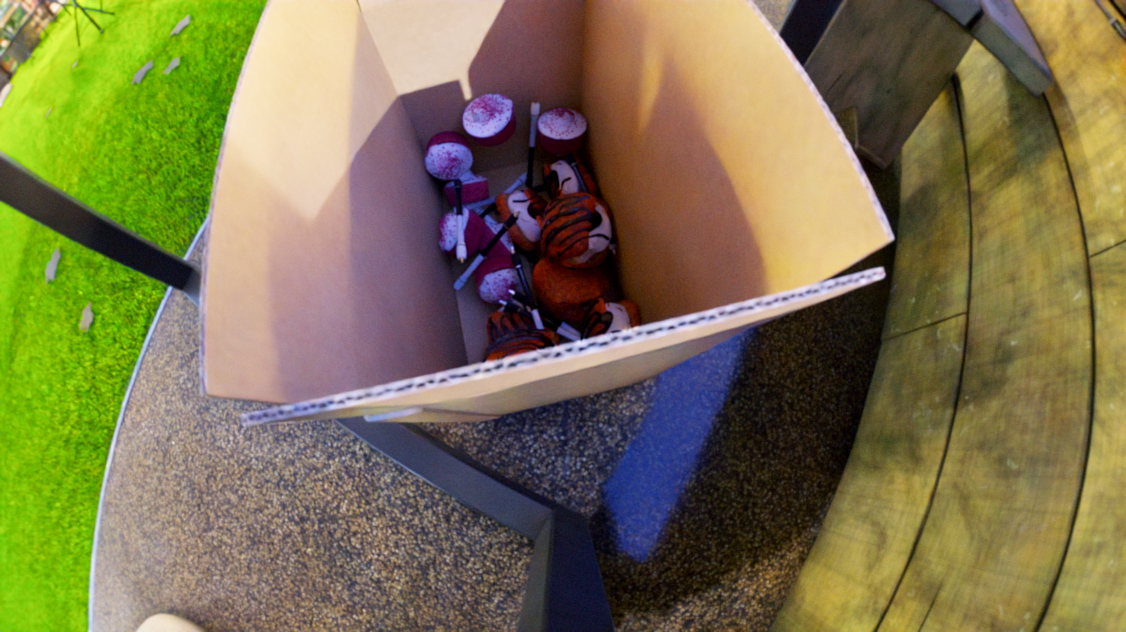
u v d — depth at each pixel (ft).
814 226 0.514
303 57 0.635
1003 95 1.148
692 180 0.860
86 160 2.370
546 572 0.872
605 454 1.791
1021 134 1.023
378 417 0.724
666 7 0.709
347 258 0.773
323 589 1.597
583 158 1.995
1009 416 0.868
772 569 1.648
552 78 1.547
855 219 0.431
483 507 1.577
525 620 0.754
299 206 0.606
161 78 2.547
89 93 2.675
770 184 0.591
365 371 0.755
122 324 1.908
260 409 1.806
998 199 1.183
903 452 1.378
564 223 1.621
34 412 1.710
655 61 0.850
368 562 1.647
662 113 0.908
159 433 1.742
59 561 1.388
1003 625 0.501
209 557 1.585
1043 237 0.870
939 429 1.216
